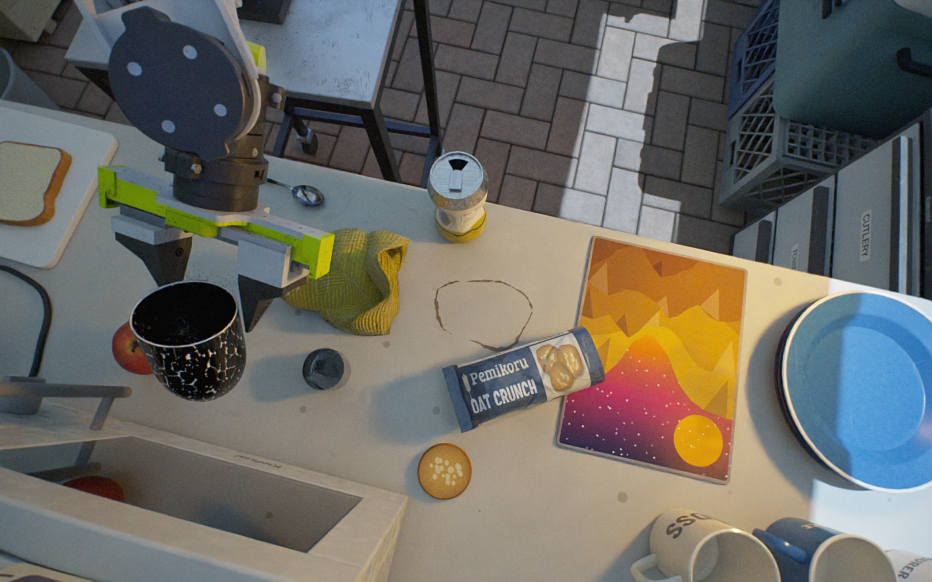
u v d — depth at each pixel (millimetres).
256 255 307
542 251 541
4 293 519
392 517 370
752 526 468
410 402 495
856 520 470
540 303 525
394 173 770
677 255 539
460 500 471
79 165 550
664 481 478
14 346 504
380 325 501
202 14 235
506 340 514
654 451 483
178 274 353
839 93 1007
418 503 470
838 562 447
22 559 227
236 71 219
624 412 493
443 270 533
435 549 459
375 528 332
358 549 284
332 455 480
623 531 466
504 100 1451
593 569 456
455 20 1529
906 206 735
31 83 1257
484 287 529
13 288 521
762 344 516
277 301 521
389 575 453
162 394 493
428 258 537
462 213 446
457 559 457
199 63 213
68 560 223
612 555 460
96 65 596
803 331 487
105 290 522
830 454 456
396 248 535
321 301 494
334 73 589
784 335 497
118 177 318
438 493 465
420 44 882
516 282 531
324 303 496
